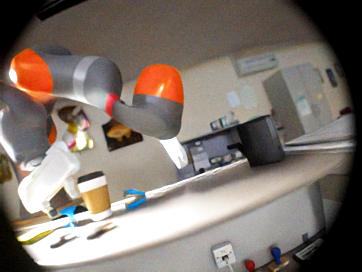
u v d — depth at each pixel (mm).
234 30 2318
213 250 424
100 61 387
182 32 2055
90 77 372
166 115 358
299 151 335
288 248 452
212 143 2792
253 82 2992
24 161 353
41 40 1391
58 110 2692
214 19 1966
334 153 245
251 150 372
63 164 351
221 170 466
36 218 507
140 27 1747
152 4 1488
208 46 2574
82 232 293
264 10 1987
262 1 1795
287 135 2771
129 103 2829
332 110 3035
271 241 453
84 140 2653
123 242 207
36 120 378
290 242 455
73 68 377
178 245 441
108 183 2662
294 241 456
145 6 1486
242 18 2075
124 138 2732
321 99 2455
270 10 2005
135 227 249
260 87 2988
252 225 456
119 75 427
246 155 383
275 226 459
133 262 429
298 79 2467
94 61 383
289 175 242
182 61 2804
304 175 219
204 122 2857
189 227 200
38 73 367
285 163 311
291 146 396
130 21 1615
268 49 3099
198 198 294
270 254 448
